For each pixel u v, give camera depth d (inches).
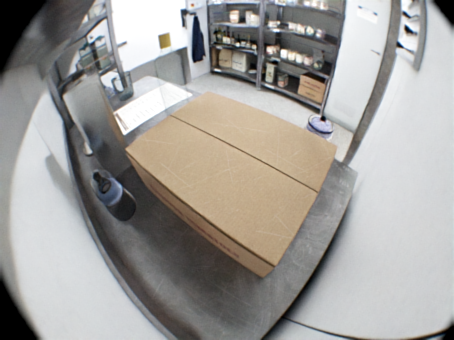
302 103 85.42
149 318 7.53
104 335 3.08
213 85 95.85
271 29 62.14
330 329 4.70
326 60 71.39
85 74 10.50
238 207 9.31
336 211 14.56
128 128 21.36
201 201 9.49
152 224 13.85
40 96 10.07
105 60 25.87
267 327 9.26
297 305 11.00
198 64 98.18
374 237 7.16
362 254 7.37
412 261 3.07
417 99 6.90
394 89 15.16
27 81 4.94
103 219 13.73
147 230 13.51
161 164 10.98
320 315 6.59
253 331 9.10
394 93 14.77
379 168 12.36
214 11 77.73
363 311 3.81
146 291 10.47
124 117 23.10
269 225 8.72
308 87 75.34
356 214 12.83
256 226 8.70
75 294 3.67
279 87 83.95
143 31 55.25
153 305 9.21
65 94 7.94
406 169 6.75
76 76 8.75
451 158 2.58
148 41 61.17
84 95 9.58
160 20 57.30
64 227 6.82
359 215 11.88
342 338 3.50
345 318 4.48
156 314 8.21
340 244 12.30
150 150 11.73
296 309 10.45
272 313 9.92
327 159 11.28
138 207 14.73
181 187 9.99
